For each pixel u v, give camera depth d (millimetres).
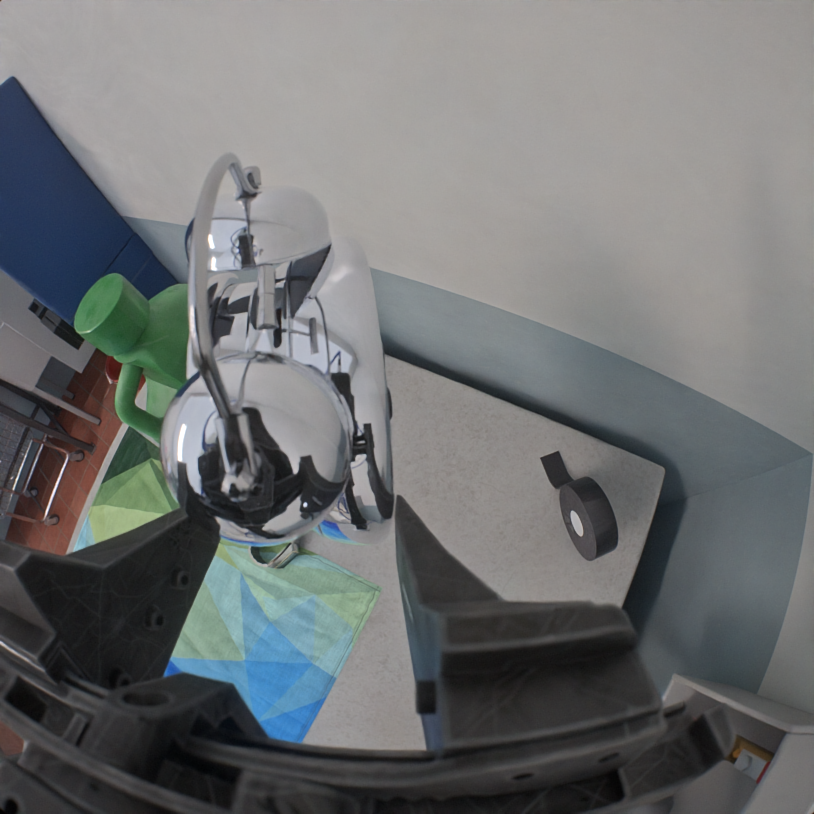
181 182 368
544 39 125
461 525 415
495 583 387
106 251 524
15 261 363
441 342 474
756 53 71
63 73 209
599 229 221
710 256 186
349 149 250
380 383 102
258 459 77
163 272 669
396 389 481
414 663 81
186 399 75
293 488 79
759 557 295
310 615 392
